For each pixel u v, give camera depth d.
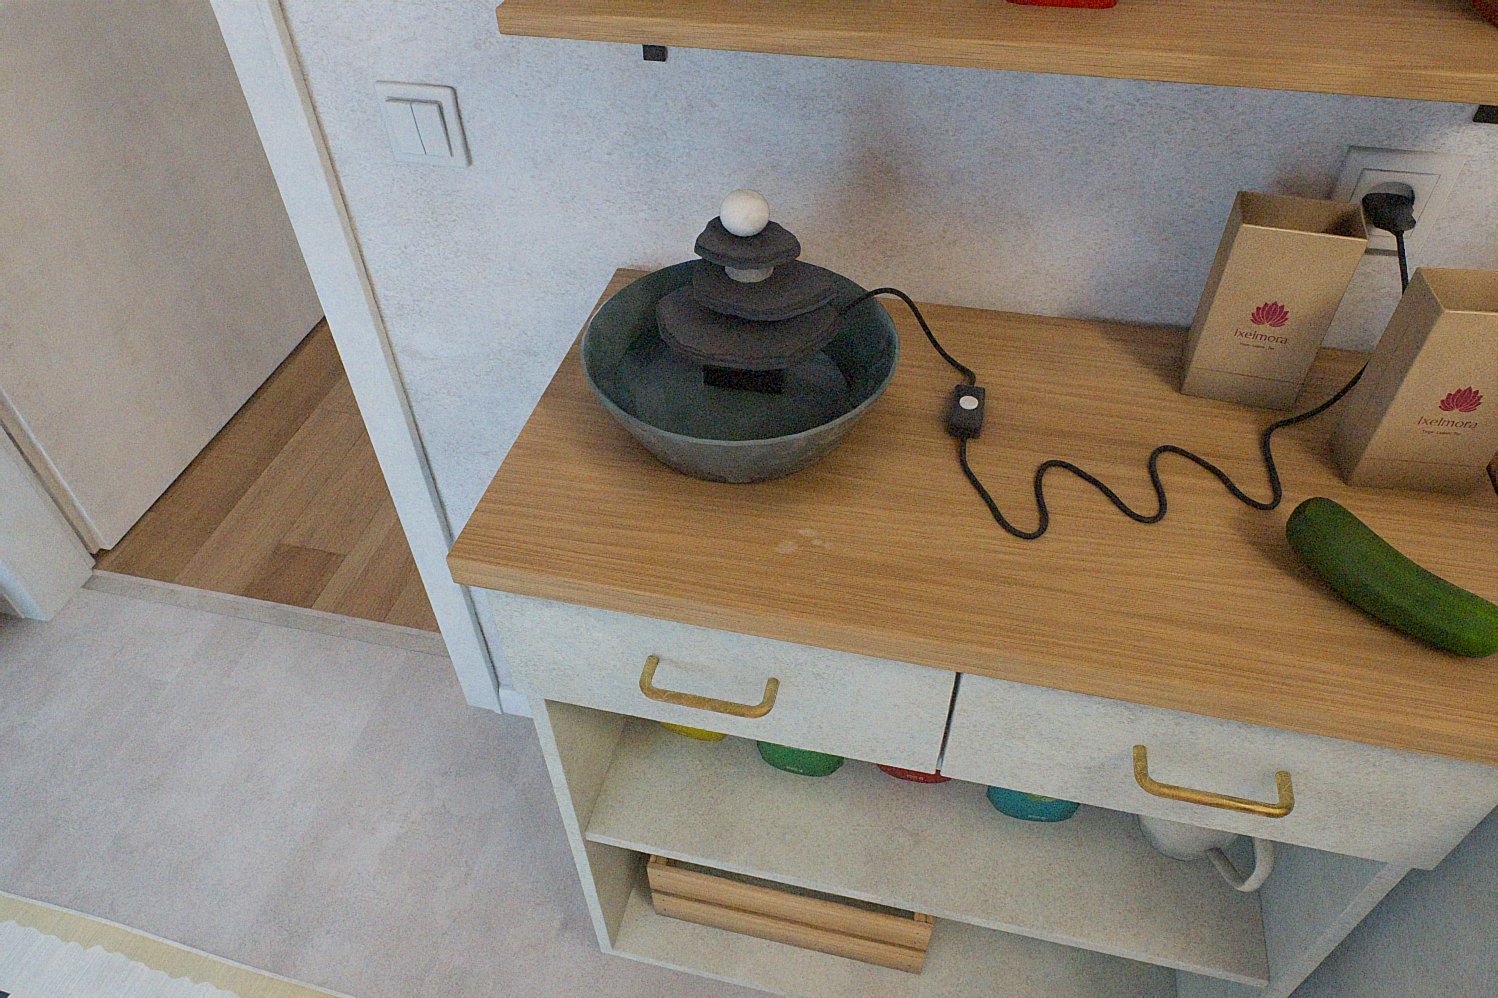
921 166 0.920
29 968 1.457
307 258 1.145
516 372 1.212
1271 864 0.954
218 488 2.169
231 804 1.639
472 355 1.210
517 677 0.896
